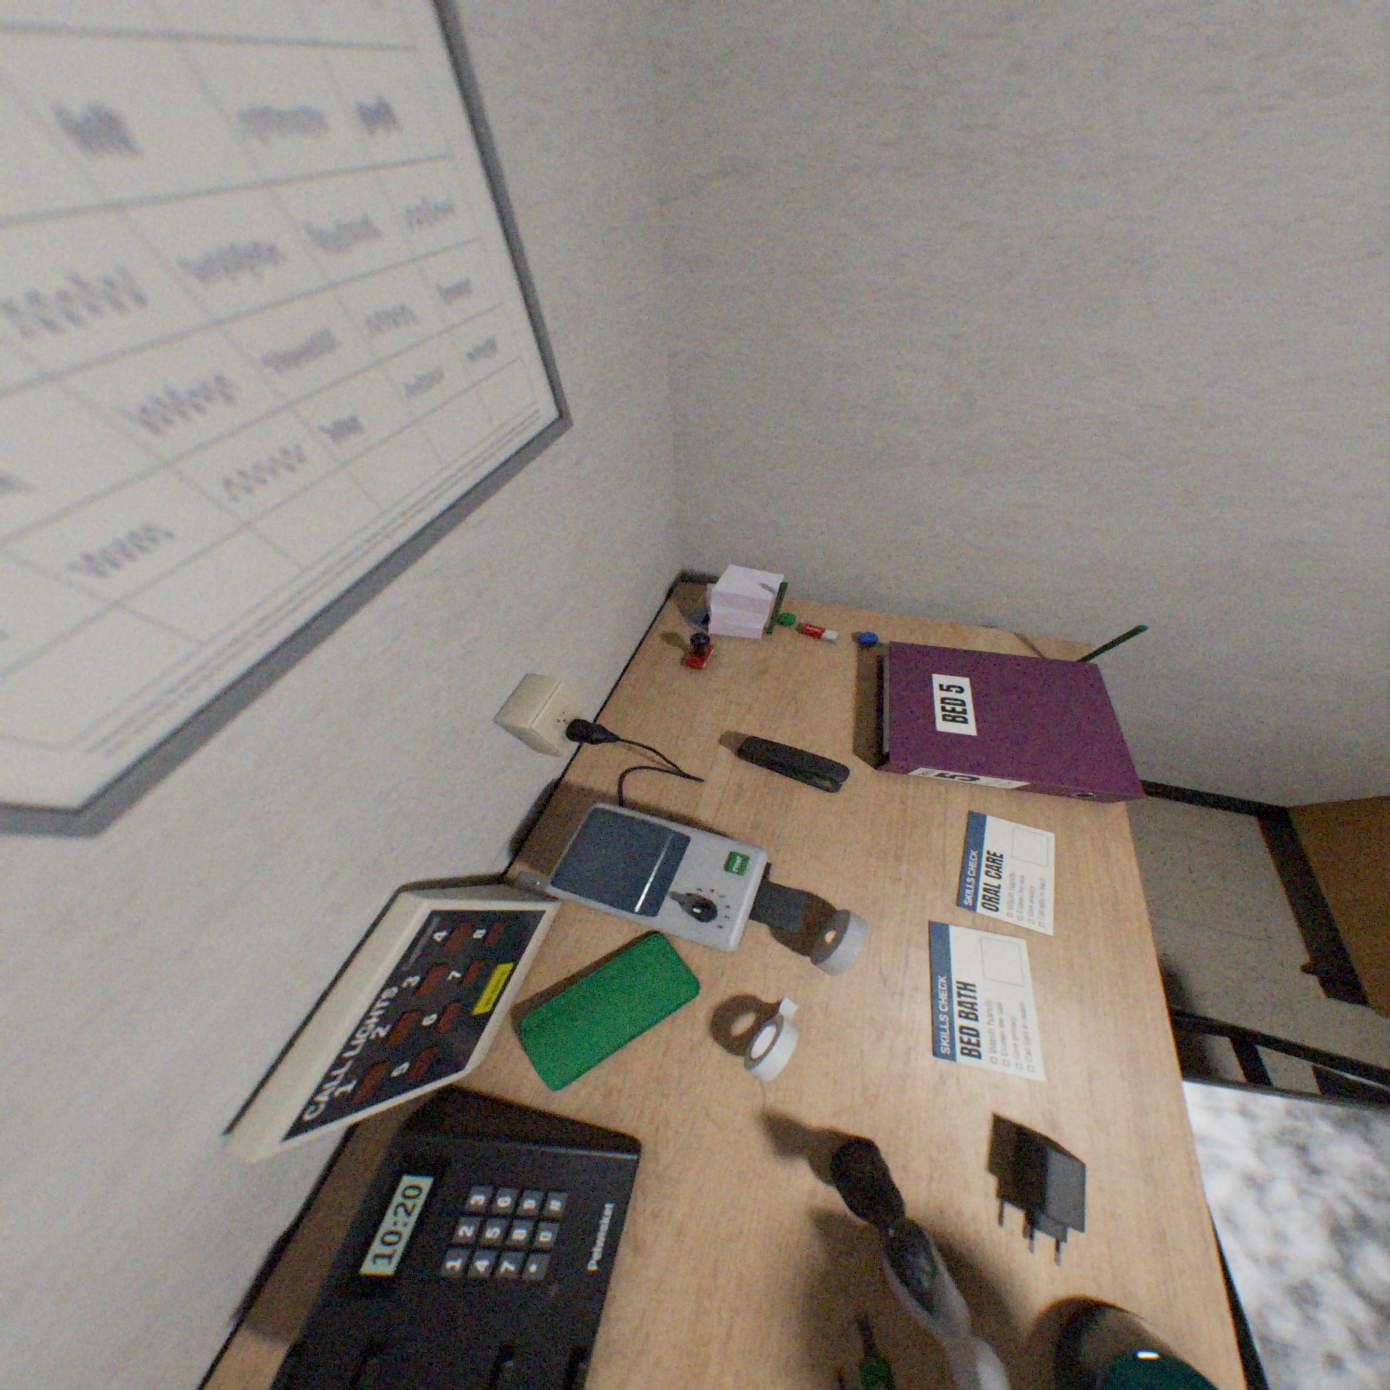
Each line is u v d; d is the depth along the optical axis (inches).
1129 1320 12.20
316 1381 10.65
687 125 12.84
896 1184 14.08
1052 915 18.44
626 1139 14.59
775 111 12.24
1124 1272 12.97
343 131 6.34
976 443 19.16
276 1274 13.23
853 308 15.85
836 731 23.96
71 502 5.14
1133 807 48.92
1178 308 13.94
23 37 4.02
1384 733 30.66
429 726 12.35
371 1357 10.80
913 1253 10.72
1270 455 17.01
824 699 25.22
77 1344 8.65
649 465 20.76
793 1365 12.13
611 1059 16.03
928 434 19.28
